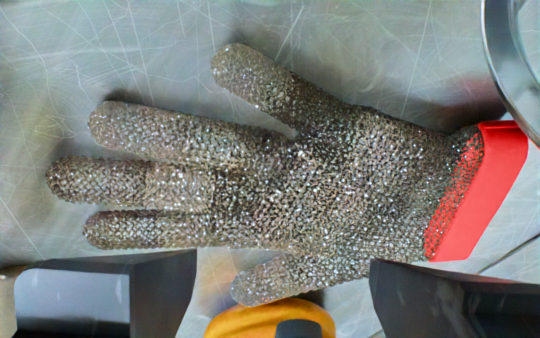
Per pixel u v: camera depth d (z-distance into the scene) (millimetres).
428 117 284
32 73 239
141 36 231
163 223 307
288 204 294
